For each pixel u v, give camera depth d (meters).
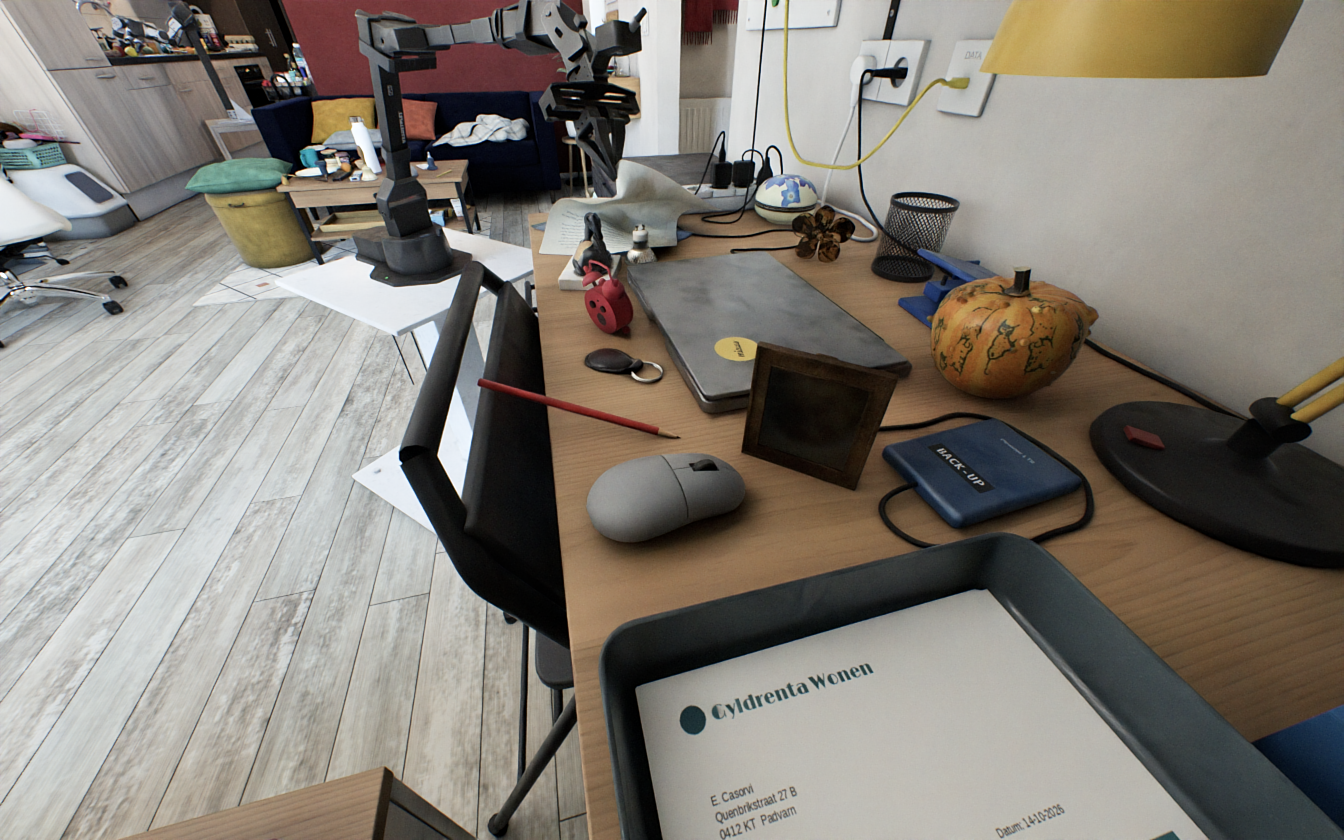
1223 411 0.407
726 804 0.195
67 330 2.066
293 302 2.281
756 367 0.320
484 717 0.877
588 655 0.251
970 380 0.397
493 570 0.287
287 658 0.963
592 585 0.283
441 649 0.976
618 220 0.789
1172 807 0.193
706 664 0.242
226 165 2.365
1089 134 0.499
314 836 0.373
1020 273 0.373
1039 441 0.377
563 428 0.398
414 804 0.458
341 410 1.613
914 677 0.234
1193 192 0.428
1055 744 0.211
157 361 1.862
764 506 0.331
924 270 0.623
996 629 0.252
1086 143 0.503
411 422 0.298
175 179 3.703
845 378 0.295
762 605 0.236
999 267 0.623
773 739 0.213
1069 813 0.192
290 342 1.977
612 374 0.462
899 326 0.538
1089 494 0.333
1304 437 0.301
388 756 0.830
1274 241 0.385
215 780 0.804
